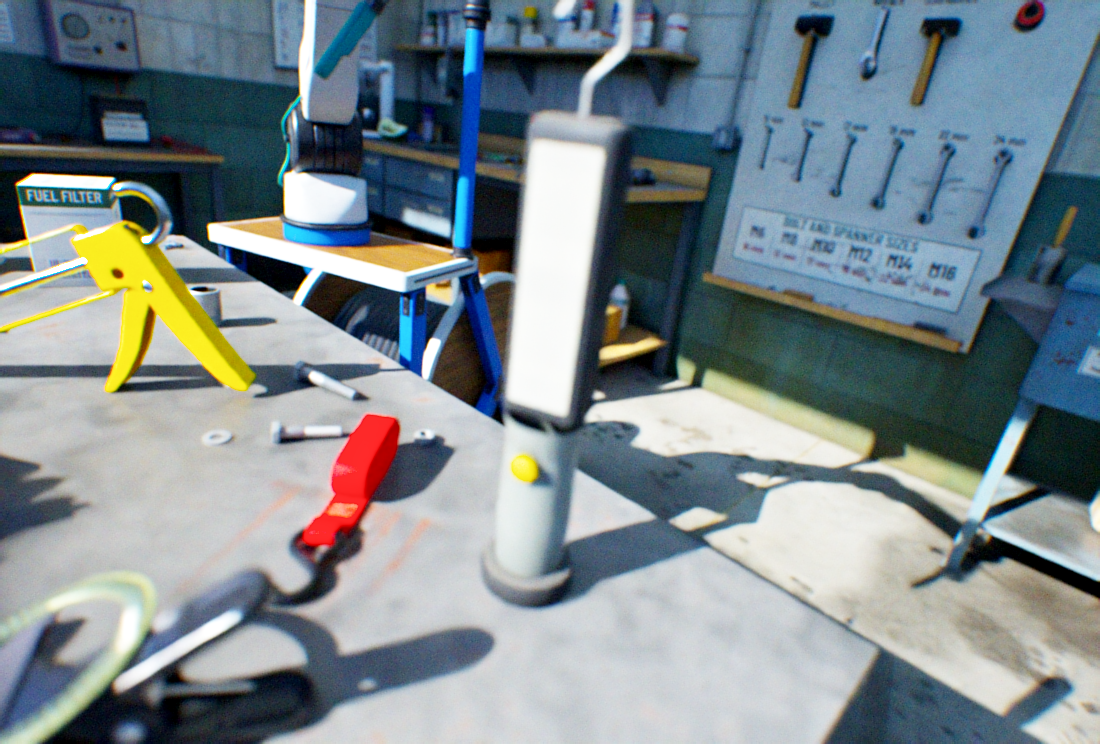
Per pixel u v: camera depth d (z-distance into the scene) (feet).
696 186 8.946
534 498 1.137
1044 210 6.357
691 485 6.982
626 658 1.130
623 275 10.287
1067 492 6.710
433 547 1.355
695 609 1.267
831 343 8.138
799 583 5.607
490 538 1.405
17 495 1.363
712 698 1.070
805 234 8.008
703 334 9.455
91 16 8.542
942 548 6.369
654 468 7.243
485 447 1.782
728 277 8.889
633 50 8.416
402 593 1.218
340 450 1.681
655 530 1.502
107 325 2.315
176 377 1.979
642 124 9.440
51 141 8.470
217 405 1.838
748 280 8.413
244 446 1.647
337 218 3.891
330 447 1.690
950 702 4.561
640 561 1.388
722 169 8.693
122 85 9.449
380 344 4.914
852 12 7.121
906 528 6.652
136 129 8.716
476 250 11.248
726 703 1.064
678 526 6.226
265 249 3.954
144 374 1.974
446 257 4.012
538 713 1.006
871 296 7.609
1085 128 6.014
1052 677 4.901
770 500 6.872
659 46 8.975
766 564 5.819
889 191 7.235
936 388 7.386
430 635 1.129
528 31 10.260
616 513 1.550
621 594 1.284
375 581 1.240
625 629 1.195
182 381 1.958
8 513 1.306
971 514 5.847
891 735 4.245
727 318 9.117
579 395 1.055
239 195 11.214
